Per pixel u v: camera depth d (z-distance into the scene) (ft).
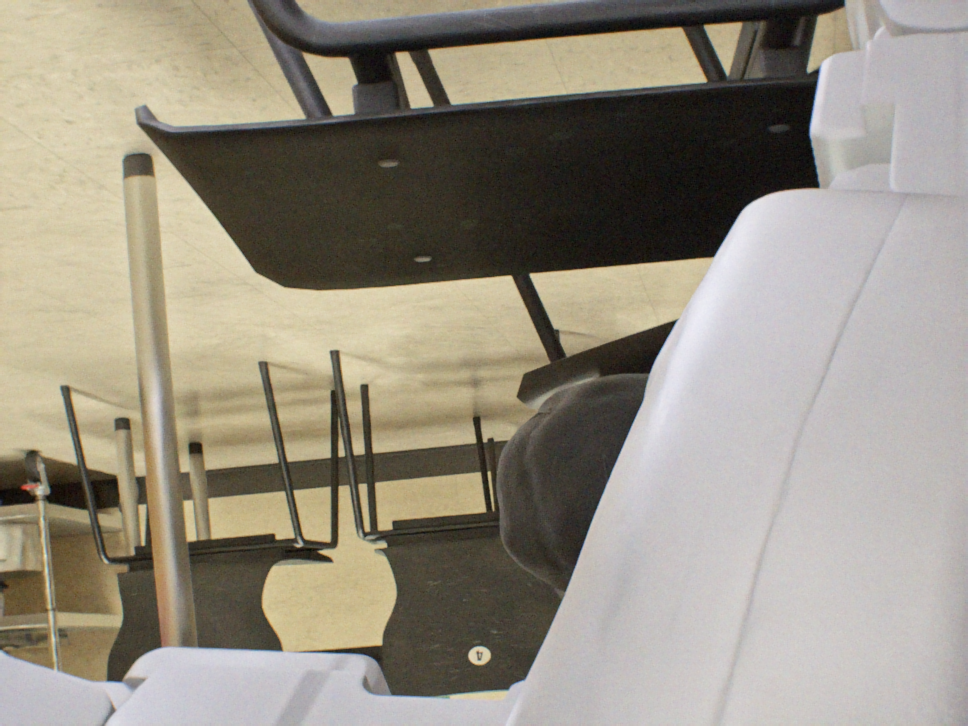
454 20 2.894
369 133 3.038
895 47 0.655
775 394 0.477
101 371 13.150
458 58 7.028
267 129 2.971
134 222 7.822
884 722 0.416
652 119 3.111
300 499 19.460
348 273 4.114
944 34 0.658
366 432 14.544
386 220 3.710
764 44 3.062
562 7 2.893
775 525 0.448
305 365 13.646
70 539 19.737
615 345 5.964
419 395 15.618
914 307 0.489
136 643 13.294
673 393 0.495
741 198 3.767
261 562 13.421
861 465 0.451
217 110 7.404
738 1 2.881
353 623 19.180
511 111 2.970
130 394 14.274
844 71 0.673
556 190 3.588
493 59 7.075
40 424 15.424
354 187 3.431
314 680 0.553
